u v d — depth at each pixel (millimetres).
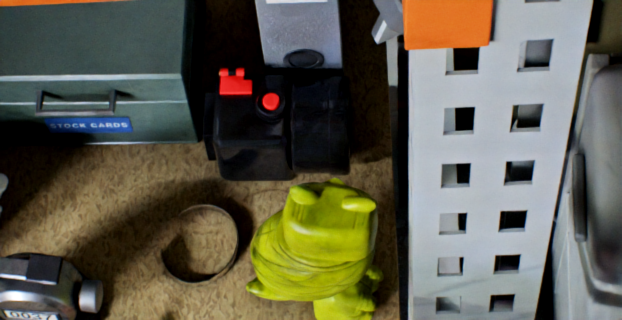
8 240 1152
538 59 717
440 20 601
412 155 731
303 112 1111
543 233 777
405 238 2016
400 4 836
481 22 603
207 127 1124
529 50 711
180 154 1177
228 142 1111
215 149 1120
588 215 1530
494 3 597
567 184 1766
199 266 1135
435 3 591
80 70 1099
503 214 2024
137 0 1123
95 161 1178
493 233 775
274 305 1119
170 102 1127
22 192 1169
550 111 671
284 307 1118
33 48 1109
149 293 1128
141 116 1145
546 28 614
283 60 1139
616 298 1478
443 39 613
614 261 1432
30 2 589
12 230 1155
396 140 1868
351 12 1226
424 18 600
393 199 1152
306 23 1096
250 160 1128
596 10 1773
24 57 1106
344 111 1108
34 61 1104
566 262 1752
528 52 712
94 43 1109
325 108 1111
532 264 809
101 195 1165
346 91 1116
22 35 1114
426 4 591
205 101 1134
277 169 1139
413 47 618
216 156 1131
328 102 1111
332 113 1108
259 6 1077
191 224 1151
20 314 1080
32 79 1102
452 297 1136
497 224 766
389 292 1119
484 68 639
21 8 1125
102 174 1172
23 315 1081
